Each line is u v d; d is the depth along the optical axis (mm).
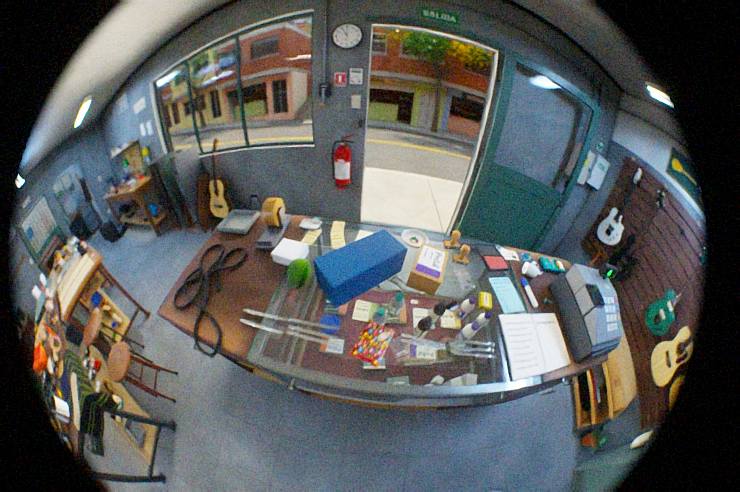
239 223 773
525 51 621
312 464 749
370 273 516
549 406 830
